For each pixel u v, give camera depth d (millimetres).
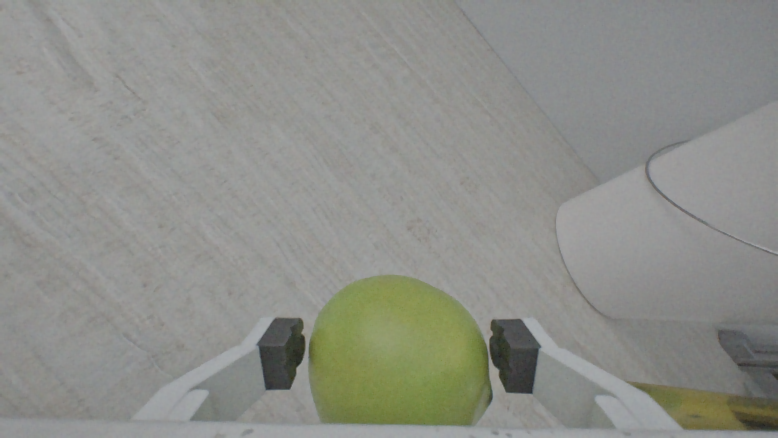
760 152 267
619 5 452
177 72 245
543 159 522
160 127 221
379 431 51
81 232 176
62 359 153
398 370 79
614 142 554
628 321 454
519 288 356
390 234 290
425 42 471
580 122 571
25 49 198
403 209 311
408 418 76
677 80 457
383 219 293
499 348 95
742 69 411
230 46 281
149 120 219
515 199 427
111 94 213
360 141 318
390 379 78
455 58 502
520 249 387
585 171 596
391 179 319
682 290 320
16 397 142
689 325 561
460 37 544
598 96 531
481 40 587
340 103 325
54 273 164
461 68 499
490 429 51
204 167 226
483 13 573
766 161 261
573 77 538
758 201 260
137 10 248
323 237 253
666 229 318
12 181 170
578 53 515
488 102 500
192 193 215
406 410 76
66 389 150
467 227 351
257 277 215
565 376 76
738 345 580
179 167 217
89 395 153
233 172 236
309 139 285
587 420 72
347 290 105
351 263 257
